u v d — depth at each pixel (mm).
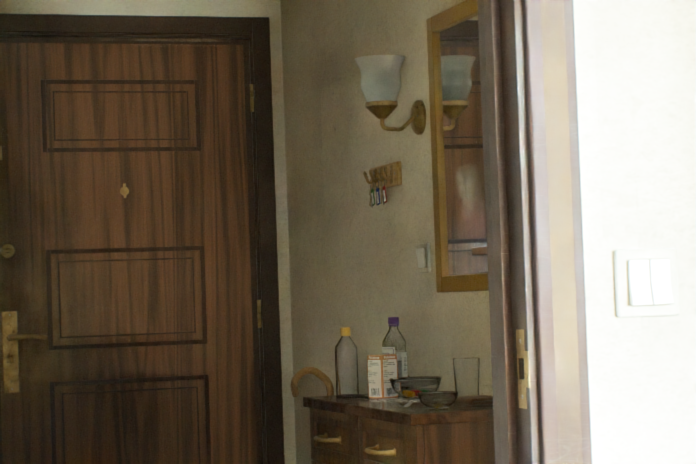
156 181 6178
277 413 6256
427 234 4904
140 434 6119
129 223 6142
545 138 2104
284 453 6269
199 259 6211
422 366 4970
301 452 6210
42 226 6051
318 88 5901
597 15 2146
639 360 2141
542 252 2096
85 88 6118
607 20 2150
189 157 6218
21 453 5993
